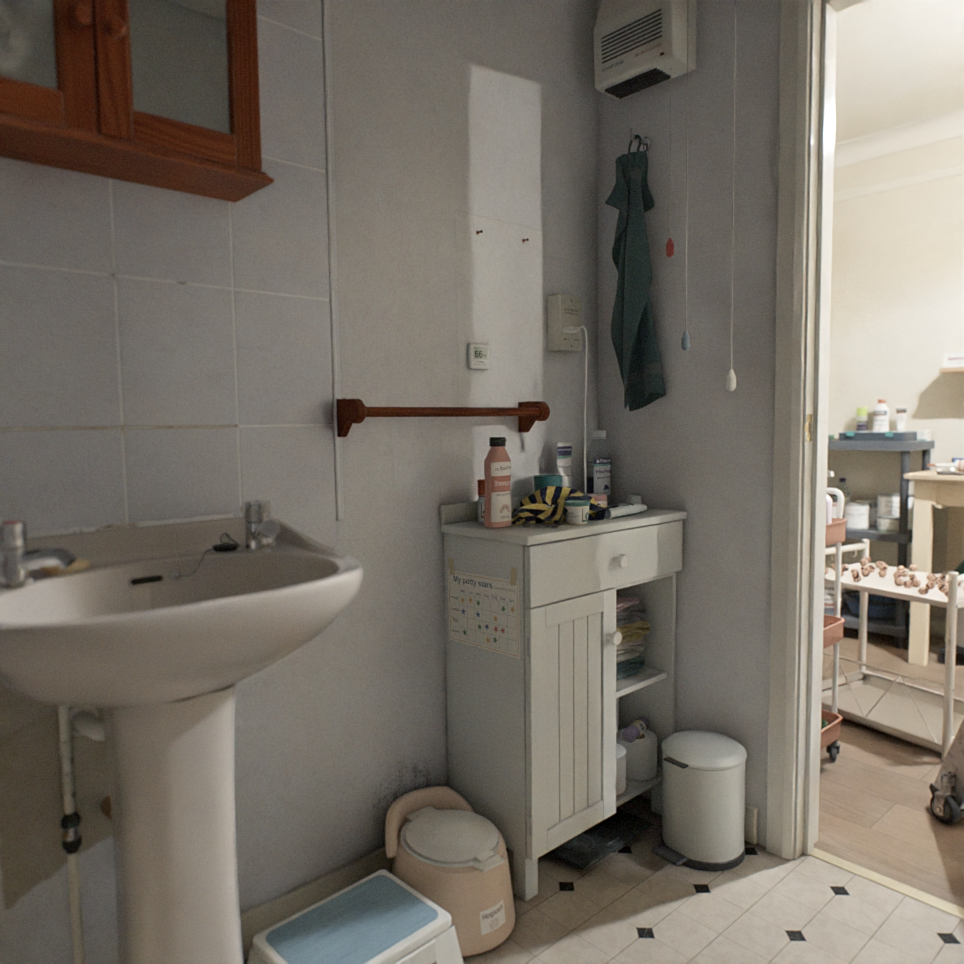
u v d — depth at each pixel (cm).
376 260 163.1
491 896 150.9
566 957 148.2
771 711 180.7
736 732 189.8
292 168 147.8
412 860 153.3
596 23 195.5
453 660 179.2
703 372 190.4
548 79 196.0
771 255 175.3
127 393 129.2
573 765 172.7
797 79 166.7
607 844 183.3
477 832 158.7
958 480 301.4
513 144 188.7
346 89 156.0
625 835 187.2
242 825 148.5
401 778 174.7
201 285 137.0
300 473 152.3
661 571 191.0
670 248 187.5
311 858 159.5
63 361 122.3
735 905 163.4
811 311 171.0
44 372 120.6
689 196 190.2
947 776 194.0
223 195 135.6
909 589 243.6
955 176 345.6
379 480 166.4
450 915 148.5
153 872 108.7
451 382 179.0
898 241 365.1
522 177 191.4
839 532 217.9
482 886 149.9
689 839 176.9
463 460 182.7
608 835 187.3
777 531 176.8
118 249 127.1
